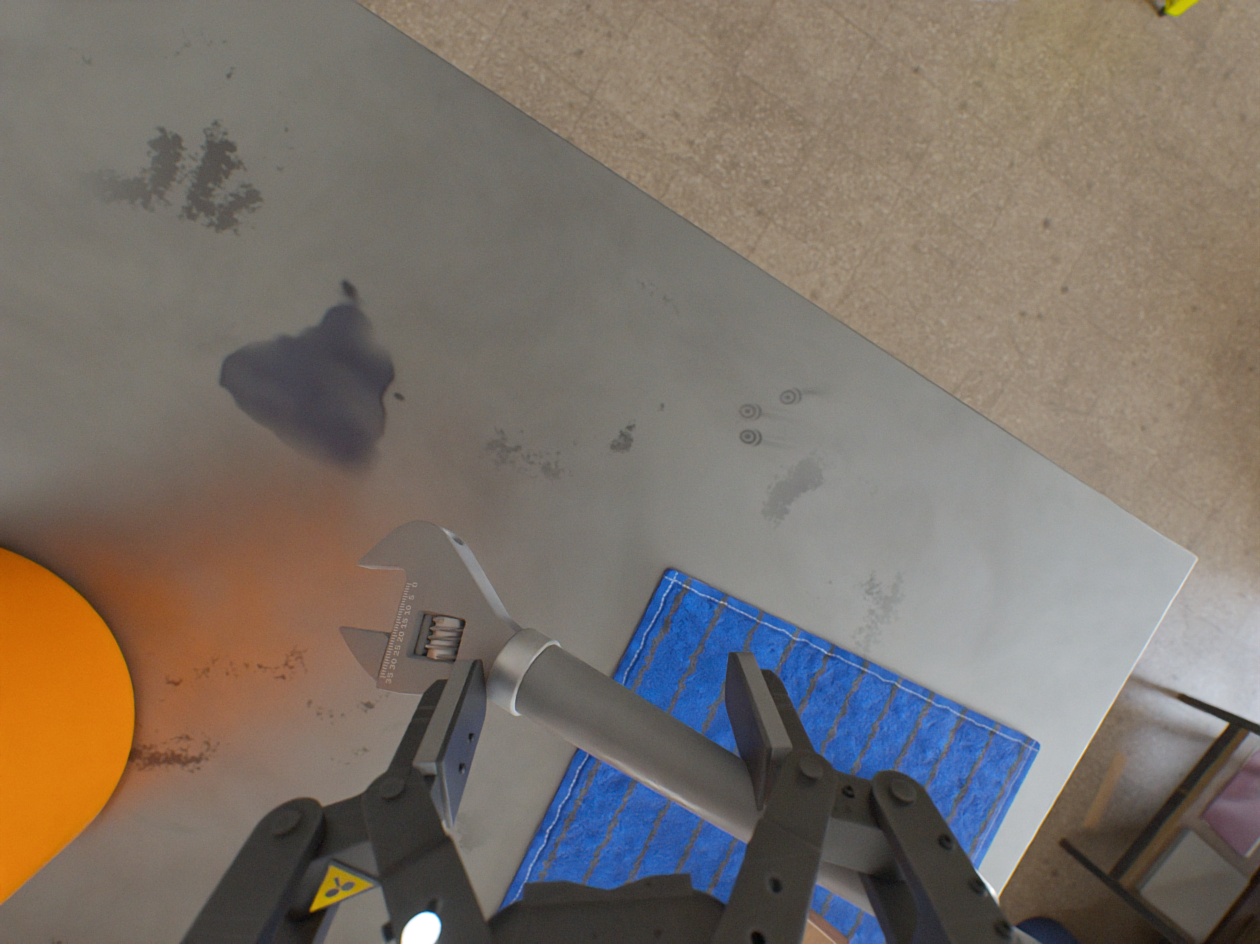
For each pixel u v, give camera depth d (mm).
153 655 260
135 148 244
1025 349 1262
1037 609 310
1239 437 1341
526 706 145
